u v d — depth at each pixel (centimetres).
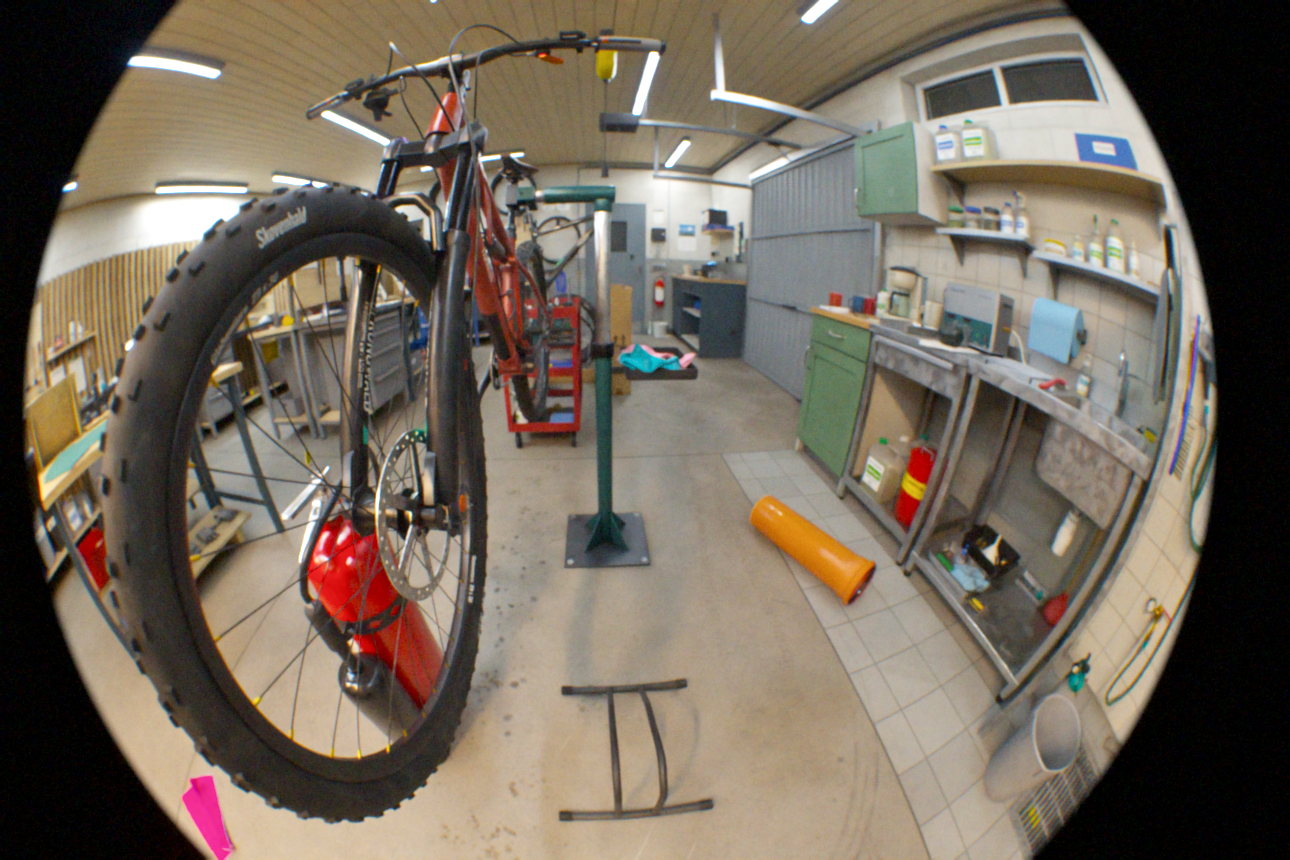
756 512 149.9
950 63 79.0
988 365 81.4
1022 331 93.4
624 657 100.0
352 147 268.9
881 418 162.6
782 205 308.0
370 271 41.6
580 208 516.1
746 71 197.0
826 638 98.6
